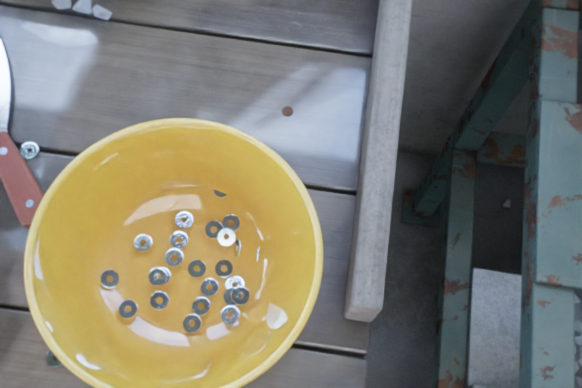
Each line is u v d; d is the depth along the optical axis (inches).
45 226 26.74
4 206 30.67
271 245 29.14
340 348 29.15
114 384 24.93
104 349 26.95
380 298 27.03
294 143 31.93
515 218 62.68
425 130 59.86
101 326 27.80
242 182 29.25
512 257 61.57
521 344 29.87
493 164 64.23
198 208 30.09
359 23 33.95
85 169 27.57
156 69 32.91
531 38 34.59
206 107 32.37
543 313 29.01
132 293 29.02
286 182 27.59
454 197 47.65
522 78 39.56
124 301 28.48
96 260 28.87
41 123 31.92
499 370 43.92
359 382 28.73
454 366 44.18
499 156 49.12
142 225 29.82
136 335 28.25
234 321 28.25
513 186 63.61
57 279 27.11
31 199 30.08
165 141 28.45
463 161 48.48
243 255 29.59
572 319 28.97
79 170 27.37
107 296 28.67
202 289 28.94
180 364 27.49
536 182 30.83
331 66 33.19
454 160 48.49
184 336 28.47
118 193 29.13
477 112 43.78
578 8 33.57
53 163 31.34
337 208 31.01
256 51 33.34
